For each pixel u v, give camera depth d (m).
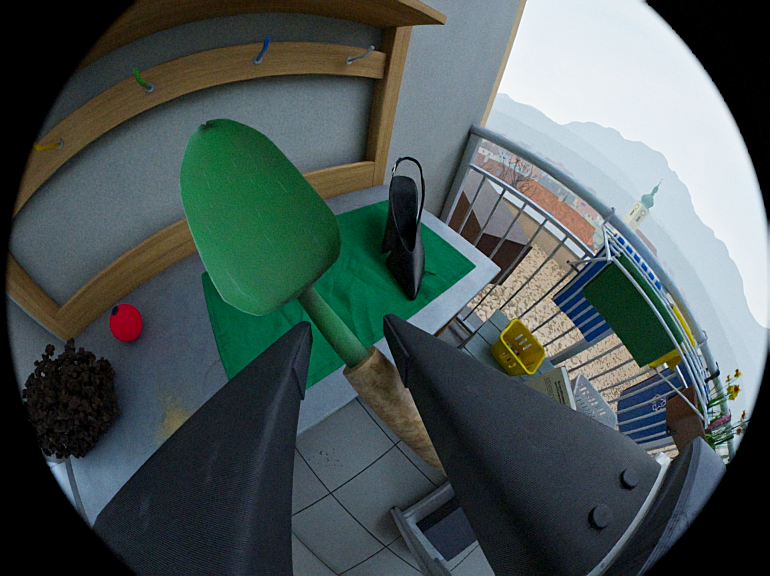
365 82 0.307
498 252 1.197
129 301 0.195
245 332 0.228
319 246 0.104
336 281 0.302
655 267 0.304
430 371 0.056
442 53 0.315
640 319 0.255
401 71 0.288
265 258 0.095
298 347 0.072
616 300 0.302
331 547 0.449
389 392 0.077
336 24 0.172
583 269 0.496
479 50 0.338
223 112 0.196
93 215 0.103
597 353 1.323
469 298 0.325
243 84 0.182
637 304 0.257
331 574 0.329
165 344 0.185
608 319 0.330
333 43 0.204
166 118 0.131
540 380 0.524
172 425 0.130
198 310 0.229
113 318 0.127
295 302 0.269
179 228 0.239
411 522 0.504
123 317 0.139
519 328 0.688
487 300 1.479
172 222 0.249
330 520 0.546
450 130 0.570
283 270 0.098
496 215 1.276
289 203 0.102
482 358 0.690
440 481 0.728
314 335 0.246
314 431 0.808
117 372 0.127
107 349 0.134
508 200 2.204
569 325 1.472
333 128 0.357
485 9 0.206
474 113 0.562
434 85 0.394
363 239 0.368
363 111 0.364
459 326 1.300
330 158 0.412
